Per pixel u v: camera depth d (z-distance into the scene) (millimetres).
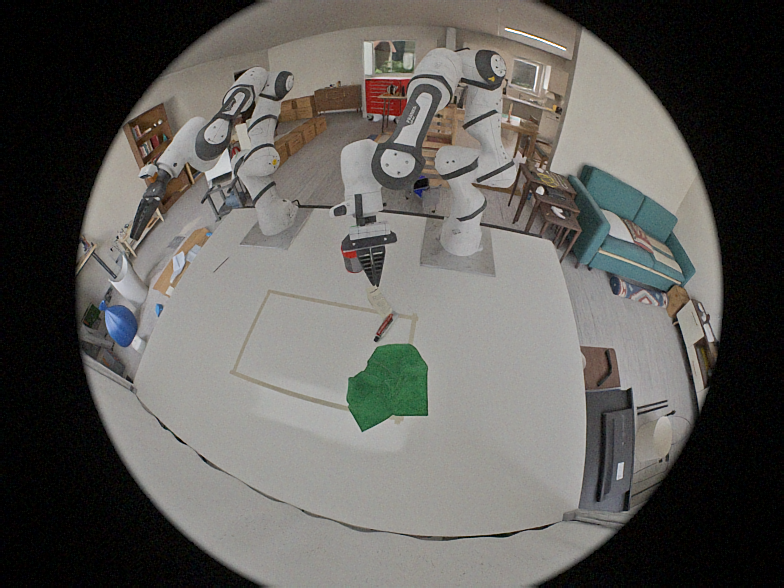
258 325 728
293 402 591
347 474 486
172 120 2193
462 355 684
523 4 924
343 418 575
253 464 468
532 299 800
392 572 191
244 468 455
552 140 4495
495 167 614
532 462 483
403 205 2439
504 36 2753
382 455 521
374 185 533
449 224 854
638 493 656
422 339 714
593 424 787
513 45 3018
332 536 311
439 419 577
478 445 530
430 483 475
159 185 331
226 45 1697
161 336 667
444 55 369
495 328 734
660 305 1660
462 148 629
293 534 264
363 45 3165
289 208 1024
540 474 457
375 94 3913
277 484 445
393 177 436
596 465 654
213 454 458
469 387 627
